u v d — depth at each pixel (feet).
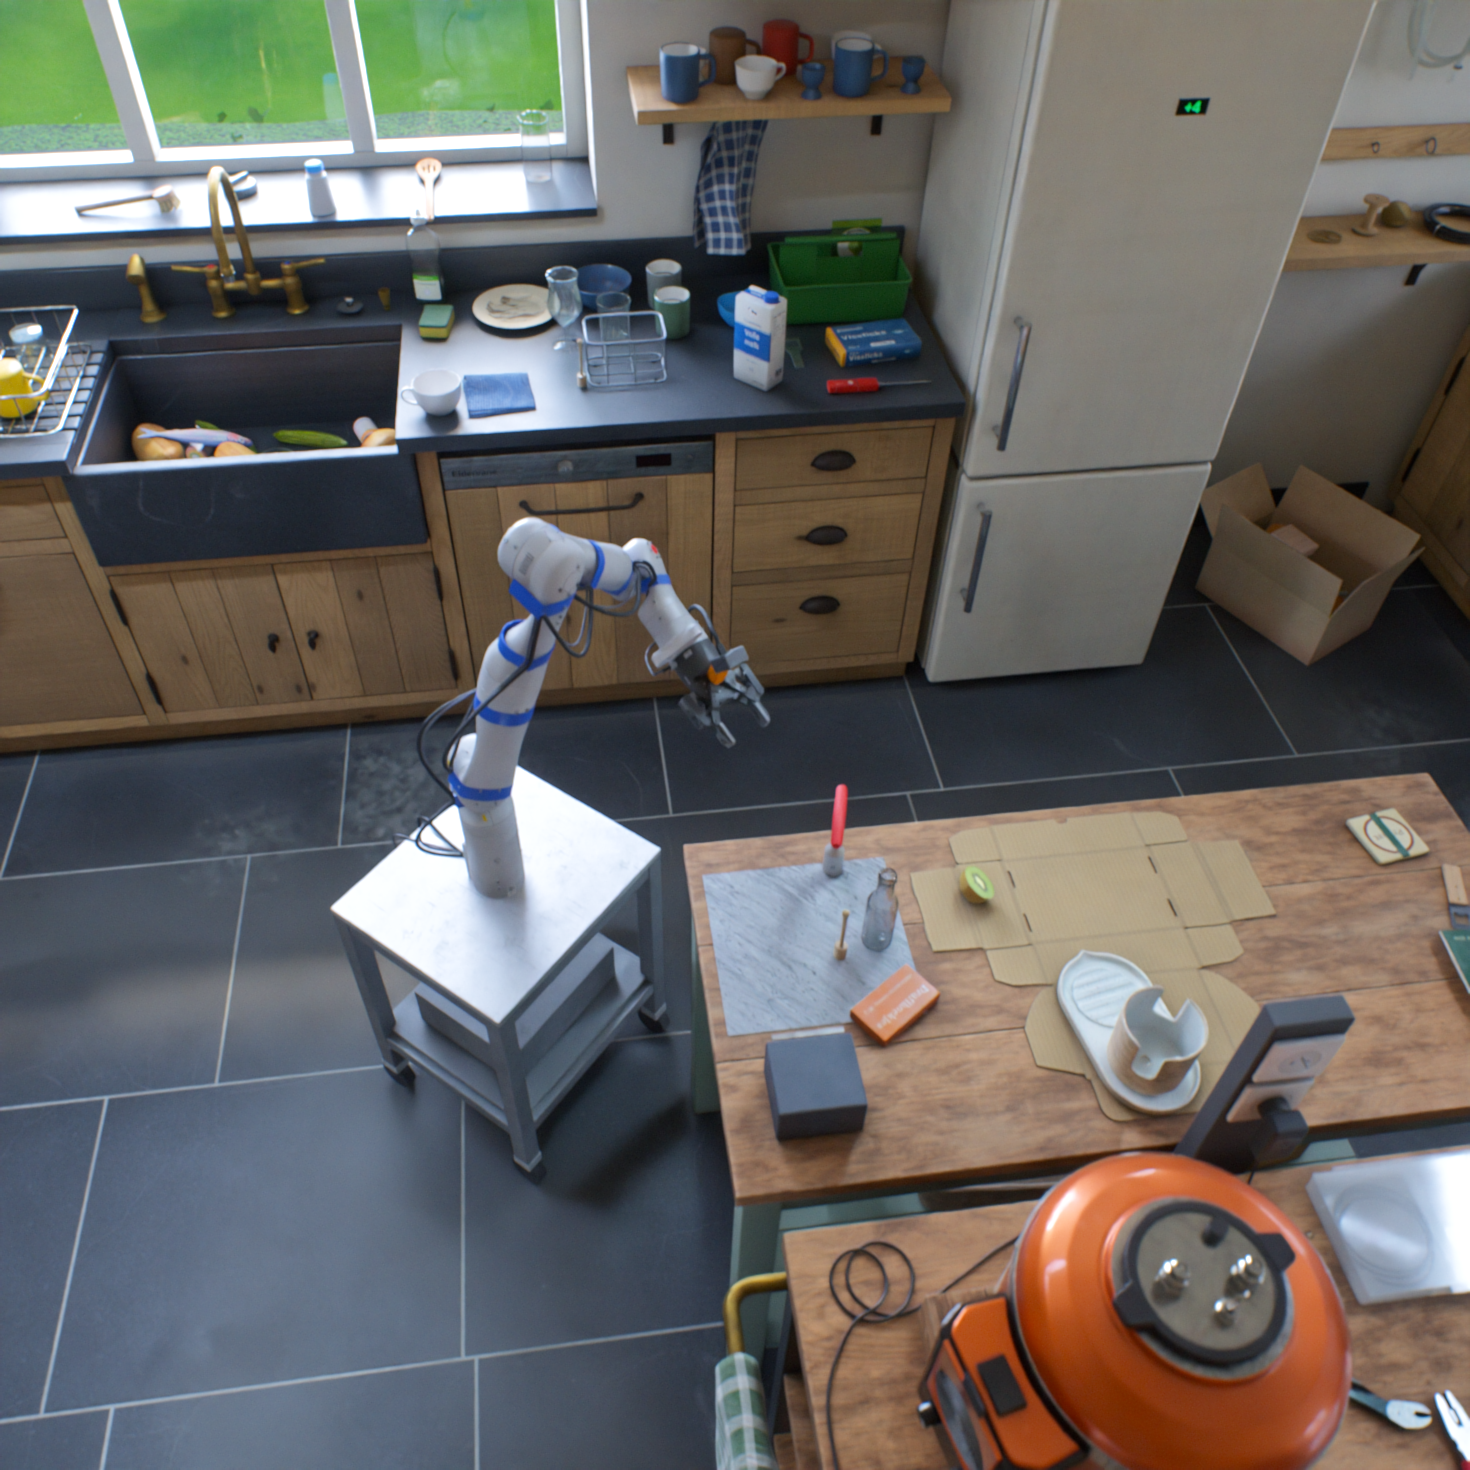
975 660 11.024
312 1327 7.584
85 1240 7.921
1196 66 7.601
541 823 7.672
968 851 6.766
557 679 10.711
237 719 10.781
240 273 9.802
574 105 10.117
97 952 9.363
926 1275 5.063
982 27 8.447
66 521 8.980
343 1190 8.158
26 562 9.181
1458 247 10.354
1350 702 11.303
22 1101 8.551
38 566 9.220
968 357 9.317
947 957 6.321
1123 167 7.994
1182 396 9.311
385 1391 7.348
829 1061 5.649
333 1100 8.583
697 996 7.481
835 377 9.318
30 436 8.647
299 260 9.790
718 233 9.862
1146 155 7.957
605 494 9.421
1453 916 6.505
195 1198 8.111
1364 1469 4.609
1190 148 7.962
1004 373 8.968
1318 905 6.564
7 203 9.697
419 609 9.972
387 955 7.154
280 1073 8.714
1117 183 8.065
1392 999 6.186
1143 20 7.371
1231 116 7.849
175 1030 8.930
